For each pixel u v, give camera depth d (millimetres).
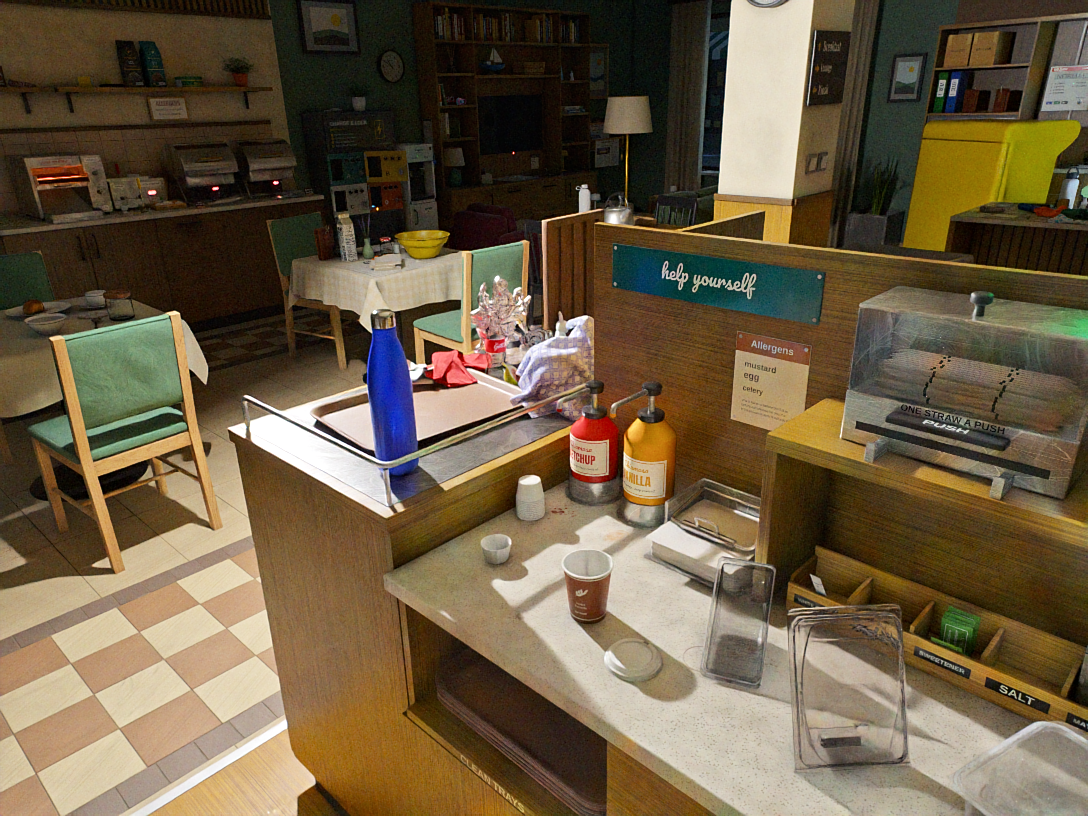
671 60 9037
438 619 1244
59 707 2339
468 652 1487
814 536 1321
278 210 6101
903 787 918
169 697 2359
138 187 5465
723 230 1802
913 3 7367
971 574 1193
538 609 1236
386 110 6972
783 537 1226
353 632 1549
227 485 3618
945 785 920
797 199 3678
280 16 6430
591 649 1146
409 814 1611
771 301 1286
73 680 2443
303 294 4623
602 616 1205
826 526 1341
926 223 6638
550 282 2076
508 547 1349
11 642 2623
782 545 1231
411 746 1465
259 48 6371
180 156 5720
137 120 5870
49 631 2669
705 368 1419
